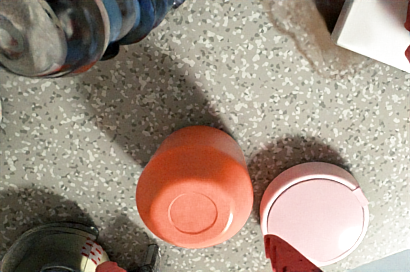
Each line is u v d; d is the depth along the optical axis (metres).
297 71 0.332
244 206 0.303
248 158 0.349
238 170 0.299
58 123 0.321
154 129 0.332
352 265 0.396
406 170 0.372
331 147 0.356
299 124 0.346
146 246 0.363
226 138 0.327
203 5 0.308
